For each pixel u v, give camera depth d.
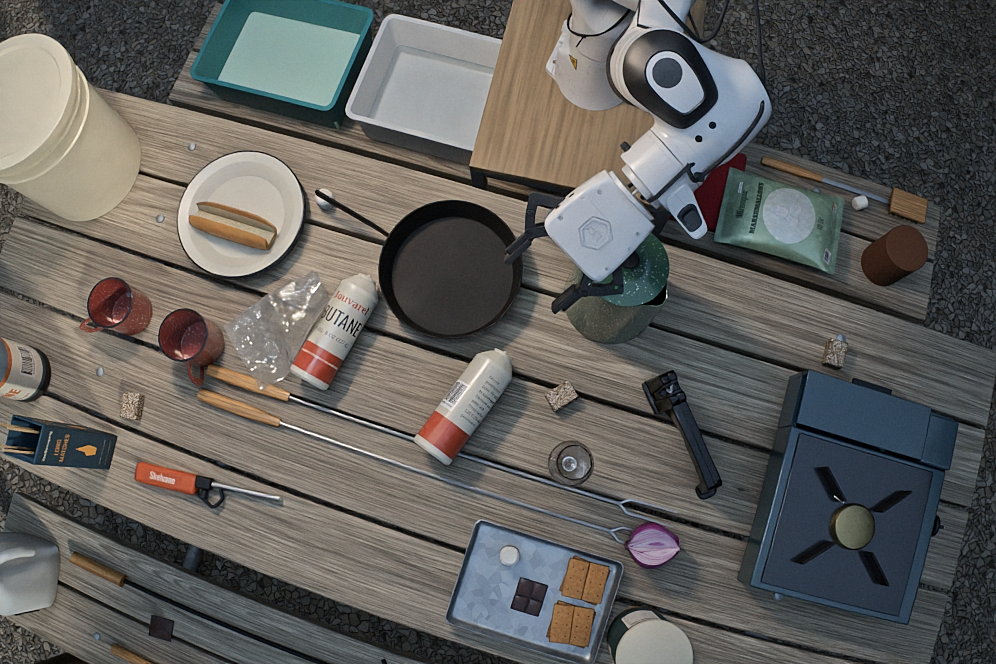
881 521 1.037
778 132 2.070
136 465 1.156
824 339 1.183
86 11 2.217
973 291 1.957
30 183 1.062
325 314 1.143
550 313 1.200
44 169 1.045
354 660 1.368
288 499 1.142
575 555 1.114
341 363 1.153
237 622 1.386
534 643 1.083
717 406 1.163
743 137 0.780
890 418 1.057
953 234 1.996
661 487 1.137
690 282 1.208
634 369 1.178
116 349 1.199
